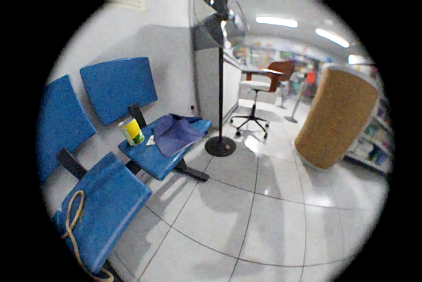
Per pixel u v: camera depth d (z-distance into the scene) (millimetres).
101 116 237
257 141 980
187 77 768
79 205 92
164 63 497
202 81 880
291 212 415
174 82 655
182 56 607
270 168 698
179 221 429
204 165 752
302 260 181
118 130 378
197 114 1139
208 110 1092
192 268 239
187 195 558
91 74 137
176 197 543
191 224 420
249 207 486
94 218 96
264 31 2025
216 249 320
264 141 978
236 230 392
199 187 604
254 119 1080
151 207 473
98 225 89
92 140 251
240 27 333
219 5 196
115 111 292
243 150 877
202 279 197
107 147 333
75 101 117
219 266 251
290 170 661
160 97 588
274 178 624
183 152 301
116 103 285
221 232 388
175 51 524
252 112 1062
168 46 450
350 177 442
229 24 1922
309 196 461
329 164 531
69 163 123
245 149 887
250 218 435
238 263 257
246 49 2851
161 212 458
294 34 1533
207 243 344
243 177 654
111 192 163
